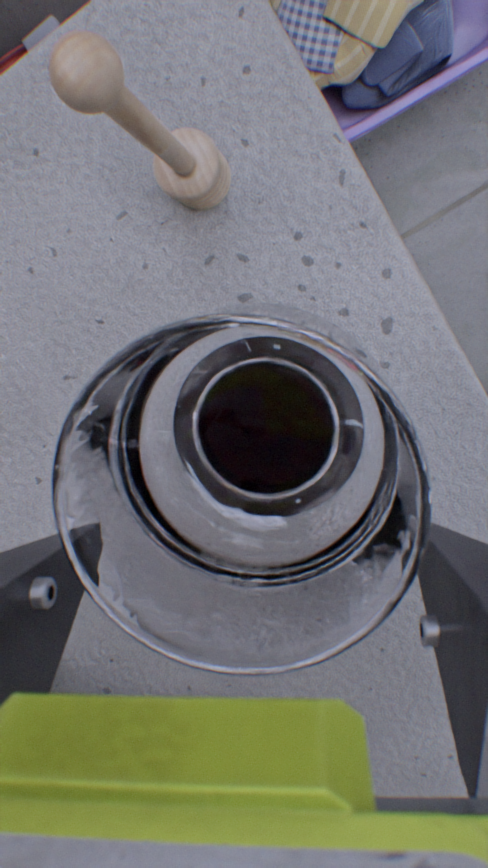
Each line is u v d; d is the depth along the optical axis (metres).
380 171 0.915
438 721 0.234
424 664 0.229
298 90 0.185
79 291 0.210
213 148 0.169
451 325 0.958
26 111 0.197
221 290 0.204
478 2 0.840
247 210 0.196
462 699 0.096
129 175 0.198
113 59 0.092
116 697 0.053
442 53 0.820
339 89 0.892
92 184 0.201
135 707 0.052
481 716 0.085
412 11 0.819
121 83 0.095
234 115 0.190
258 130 0.190
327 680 0.236
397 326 0.199
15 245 0.209
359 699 0.236
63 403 0.221
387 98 0.880
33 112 0.197
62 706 0.052
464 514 0.212
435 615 0.115
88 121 0.196
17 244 0.209
